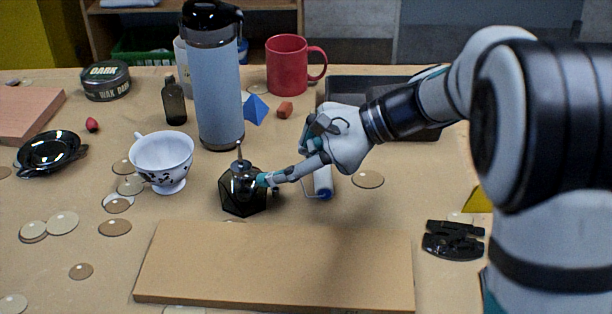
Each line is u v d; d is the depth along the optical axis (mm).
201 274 729
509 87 289
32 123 1000
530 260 303
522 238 305
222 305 702
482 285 718
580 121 274
